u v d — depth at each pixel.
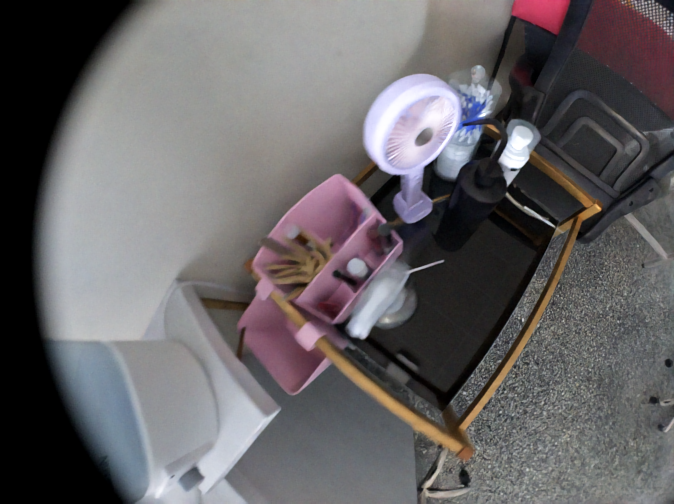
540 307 0.248
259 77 0.118
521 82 0.367
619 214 0.381
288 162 0.211
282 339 0.293
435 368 0.275
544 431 0.743
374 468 0.315
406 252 0.323
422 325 0.292
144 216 0.097
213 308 0.220
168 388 0.082
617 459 0.635
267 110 0.147
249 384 0.138
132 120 0.057
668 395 0.724
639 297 0.942
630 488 0.534
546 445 0.718
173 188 0.112
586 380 0.812
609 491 0.559
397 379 0.269
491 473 0.685
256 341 0.241
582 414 0.756
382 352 0.280
